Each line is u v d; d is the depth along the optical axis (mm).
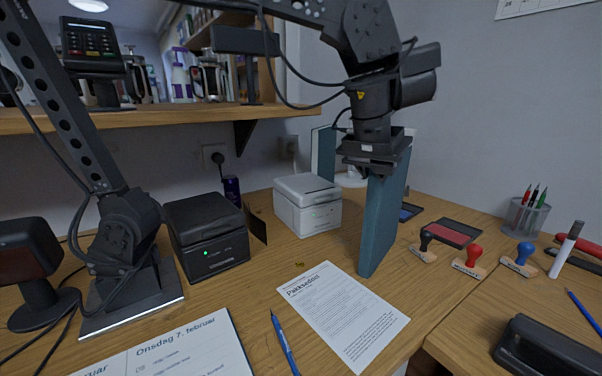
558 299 462
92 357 365
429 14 808
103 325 402
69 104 337
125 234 381
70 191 665
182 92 882
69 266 560
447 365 369
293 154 980
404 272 534
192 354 355
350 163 403
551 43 599
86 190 369
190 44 2478
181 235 454
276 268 549
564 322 415
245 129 778
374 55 302
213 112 549
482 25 701
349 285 498
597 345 377
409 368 1041
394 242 642
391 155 352
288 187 669
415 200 894
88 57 392
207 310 443
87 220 708
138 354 355
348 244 635
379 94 322
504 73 684
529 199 668
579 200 619
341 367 349
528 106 659
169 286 483
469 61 745
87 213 703
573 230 471
